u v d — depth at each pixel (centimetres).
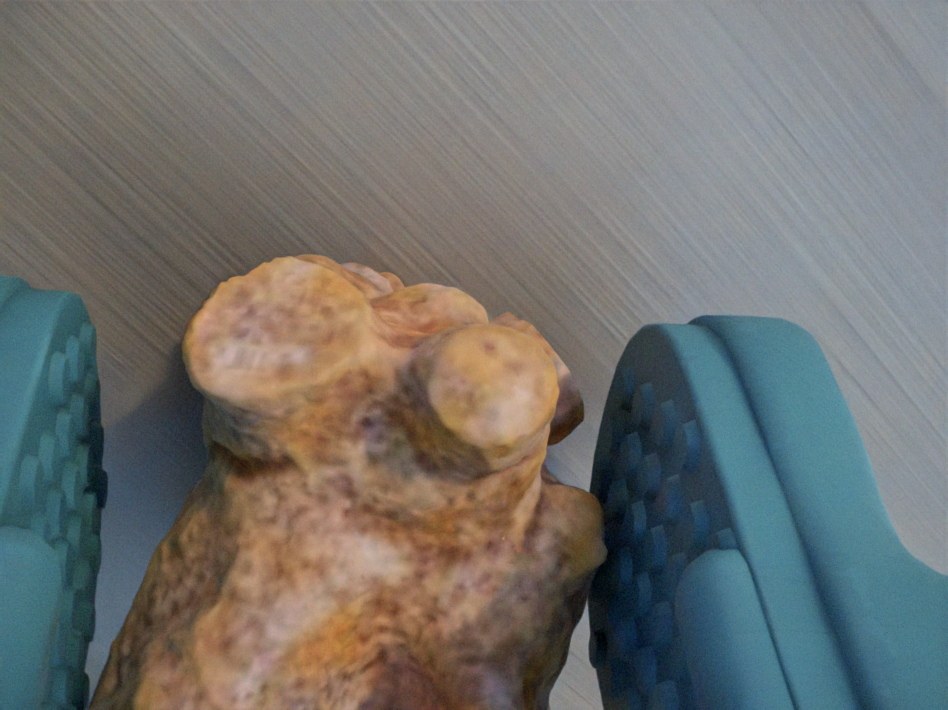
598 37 8.6
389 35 8.6
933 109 9.0
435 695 7.5
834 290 9.6
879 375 10.0
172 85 8.6
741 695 5.5
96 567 8.2
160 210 9.1
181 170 8.9
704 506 6.7
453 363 6.6
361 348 6.8
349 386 6.9
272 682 7.1
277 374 6.7
